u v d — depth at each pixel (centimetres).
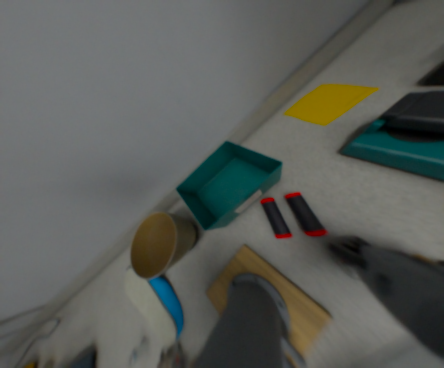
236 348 10.6
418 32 27.5
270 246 23.9
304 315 17.5
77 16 12.0
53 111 15.3
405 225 17.1
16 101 13.4
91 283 47.9
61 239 29.2
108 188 26.7
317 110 31.5
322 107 31.2
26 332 49.2
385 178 20.1
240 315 14.1
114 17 13.1
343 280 17.7
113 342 31.9
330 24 28.9
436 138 16.2
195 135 29.6
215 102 26.5
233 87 26.4
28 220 22.3
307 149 28.5
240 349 10.6
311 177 25.5
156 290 28.8
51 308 46.8
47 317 50.2
